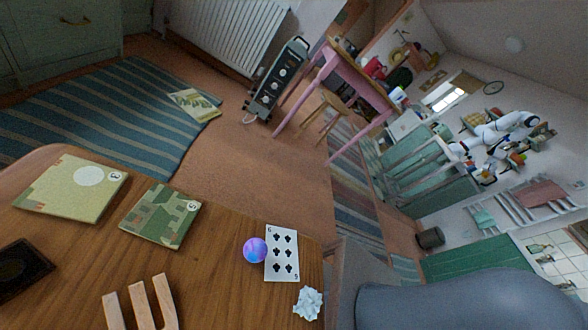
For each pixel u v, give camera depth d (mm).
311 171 1404
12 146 416
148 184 213
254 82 1436
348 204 1463
